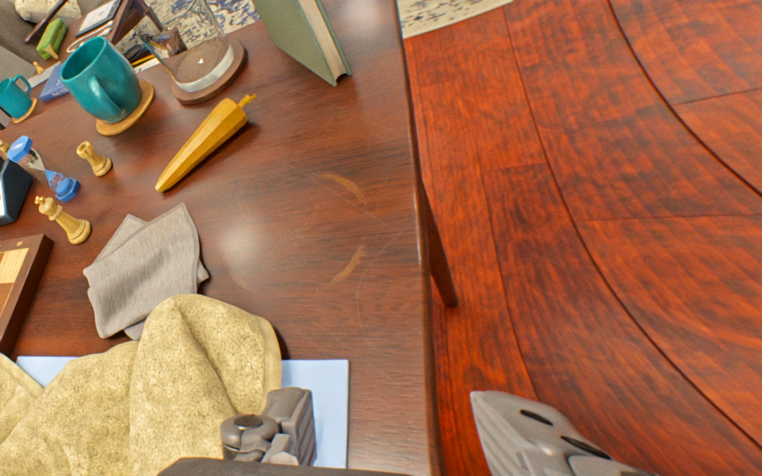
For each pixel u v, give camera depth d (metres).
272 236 0.384
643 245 0.840
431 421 0.248
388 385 0.271
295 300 0.340
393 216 0.329
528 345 0.821
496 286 0.895
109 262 0.482
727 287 0.793
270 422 0.118
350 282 0.323
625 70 1.014
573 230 0.883
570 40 1.104
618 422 0.749
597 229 0.871
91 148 0.574
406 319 0.286
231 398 0.299
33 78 1.580
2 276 0.567
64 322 0.481
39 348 0.482
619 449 0.739
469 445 0.793
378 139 0.373
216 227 0.427
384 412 0.264
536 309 0.842
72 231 0.535
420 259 0.301
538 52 1.123
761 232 0.818
